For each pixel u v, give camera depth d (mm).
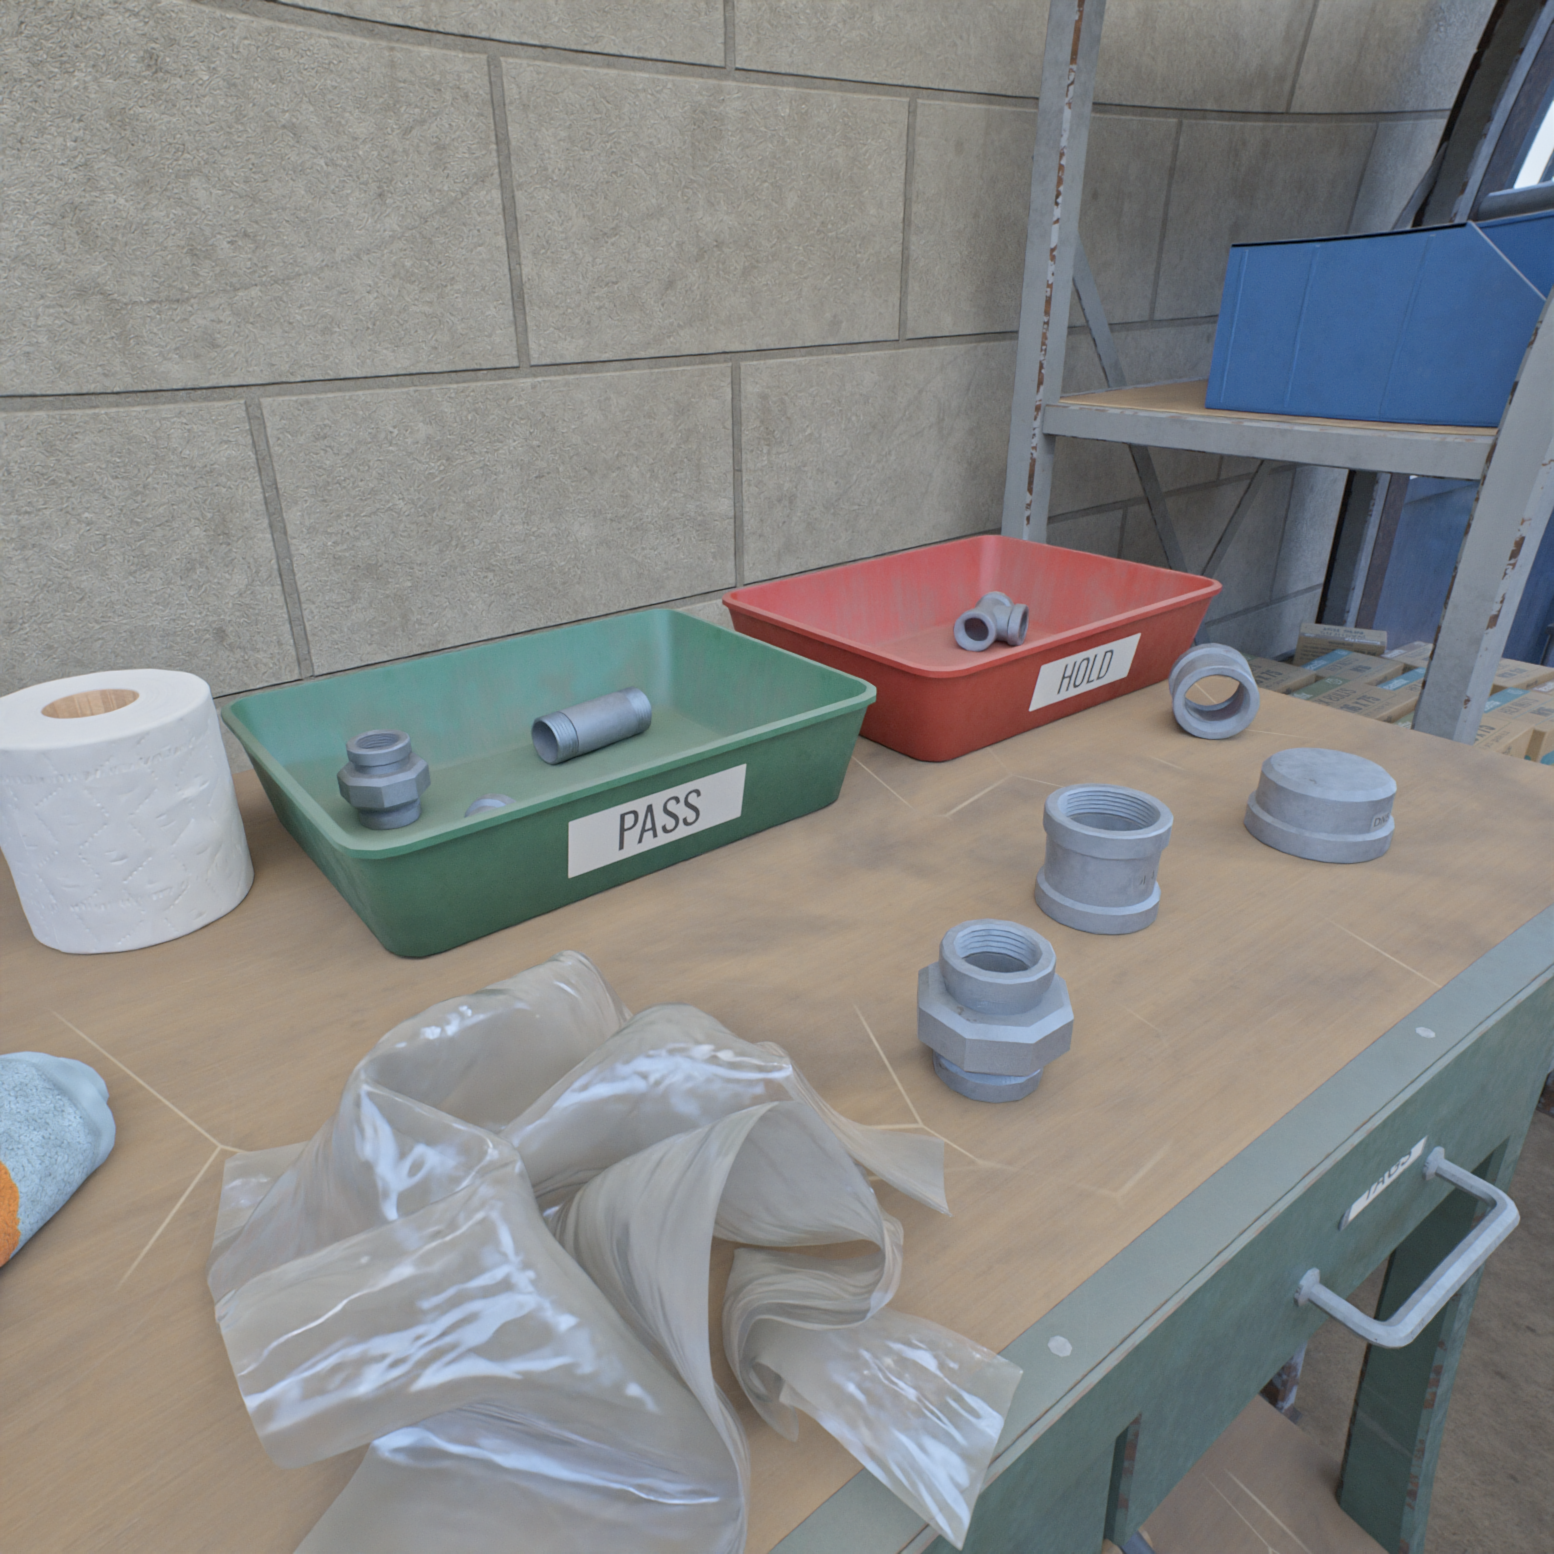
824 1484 294
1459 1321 786
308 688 661
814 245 969
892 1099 428
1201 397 1044
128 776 503
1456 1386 1208
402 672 693
